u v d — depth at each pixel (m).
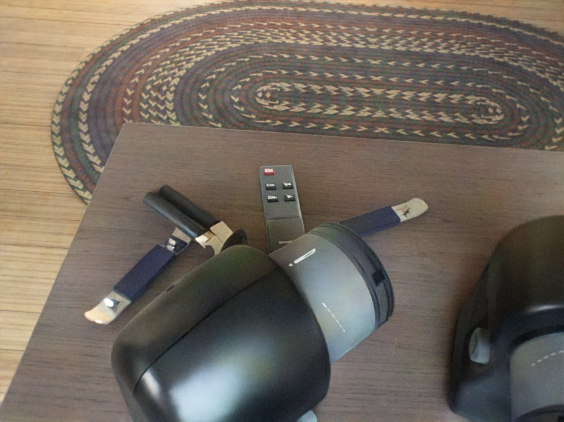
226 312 0.343
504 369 0.444
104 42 1.750
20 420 0.487
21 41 1.744
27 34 1.776
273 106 1.541
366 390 0.520
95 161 1.351
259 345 0.337
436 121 1.521
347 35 1.841
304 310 0.353
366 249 0.416
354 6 1.993
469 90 1.636
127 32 1.799
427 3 2.046
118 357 0.357
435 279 0.615
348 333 0.399
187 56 1.708
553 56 1.796
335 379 0.526
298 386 0.351
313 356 0.353
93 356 0.533
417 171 0.742
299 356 0.347
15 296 1.076
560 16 2.015
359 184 0.720
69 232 1.196
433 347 0.555
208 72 1.649
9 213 1.228
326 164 0.745
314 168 0.738
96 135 1.421
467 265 0.631
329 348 0.390
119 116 1.481
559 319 0.377
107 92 1.557
